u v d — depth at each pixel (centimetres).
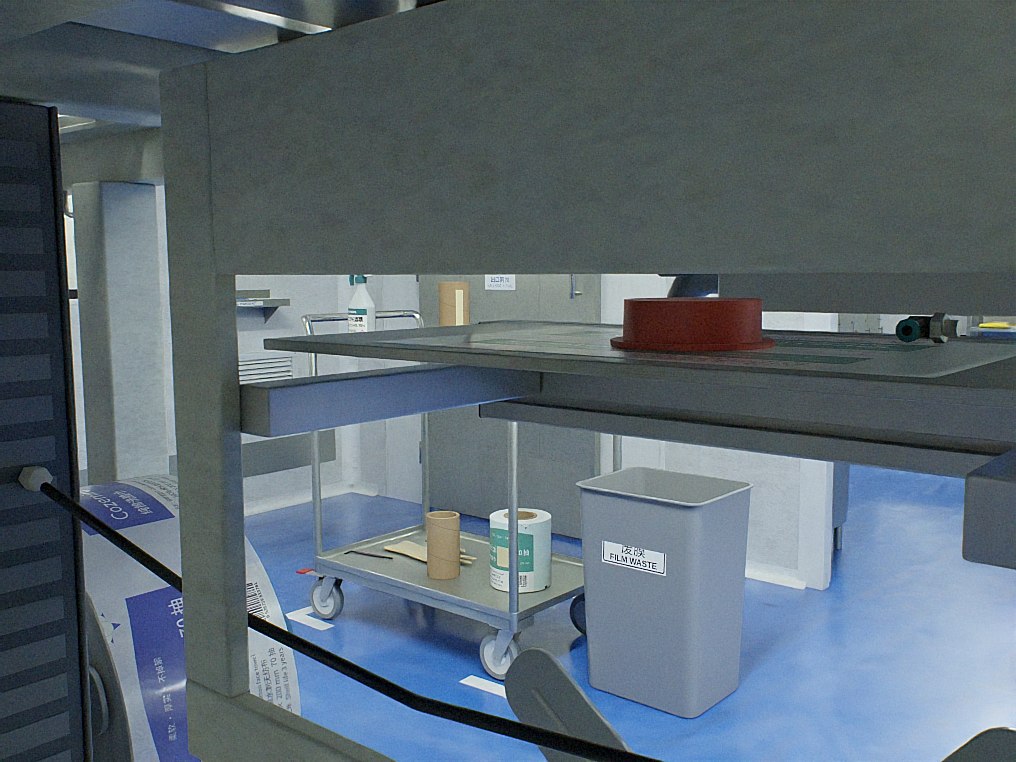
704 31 34.9
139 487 102.0
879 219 31.5
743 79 34.1
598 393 72.6
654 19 36.2
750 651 268.9
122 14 89.0
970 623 290.0
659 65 36.2
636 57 36.8
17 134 68.7
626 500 231.6
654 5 36.2
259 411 57.2
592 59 38.1
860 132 31.7
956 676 252.7
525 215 41.0
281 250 51.9
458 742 218.2
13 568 70.4
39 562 71.7
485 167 42.2
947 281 70.1
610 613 238.9
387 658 265.4
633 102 37.1
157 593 89.4
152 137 124.9
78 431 366.0
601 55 37.8
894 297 72.5
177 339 59.3
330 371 454.9
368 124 46.7
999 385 34.7
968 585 324.4
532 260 40.9
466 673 255.2
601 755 44.8
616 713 231.9
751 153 34.2
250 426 58.0
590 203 38.8
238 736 58.7
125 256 129.8
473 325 74.6
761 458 329.5
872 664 260.2
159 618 88.1
